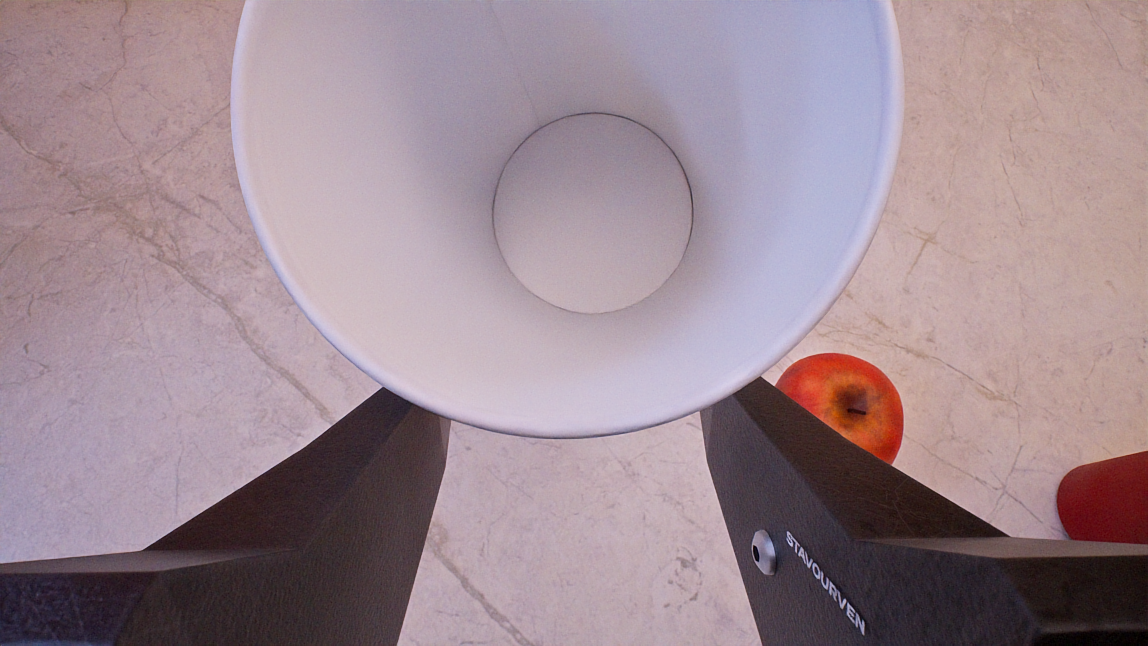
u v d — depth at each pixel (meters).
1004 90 0.504
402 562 0.102
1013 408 0.419
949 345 0.431
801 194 0.116
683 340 0.125
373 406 0.101
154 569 0.053
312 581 0.075
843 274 0.090
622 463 0.396
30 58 0.474
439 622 0.363
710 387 0.092
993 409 0.418
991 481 0.402
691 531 0.385
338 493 0.081
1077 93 0.506
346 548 0.083
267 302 0.420
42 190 0.440
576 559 0.377
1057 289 0.449
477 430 0.399
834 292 0.090
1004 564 0.051
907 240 0.456
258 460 0.387
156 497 0.378
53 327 0.408
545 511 0.385
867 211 0.090
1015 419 0.416
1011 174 0.478
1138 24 0.533
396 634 0.101
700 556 0.380
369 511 0.089
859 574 0.071
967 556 0.055
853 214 0.093
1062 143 0.490
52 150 0.450
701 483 0.394
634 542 0.381
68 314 0.412
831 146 0.106
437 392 0.095
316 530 0.075
